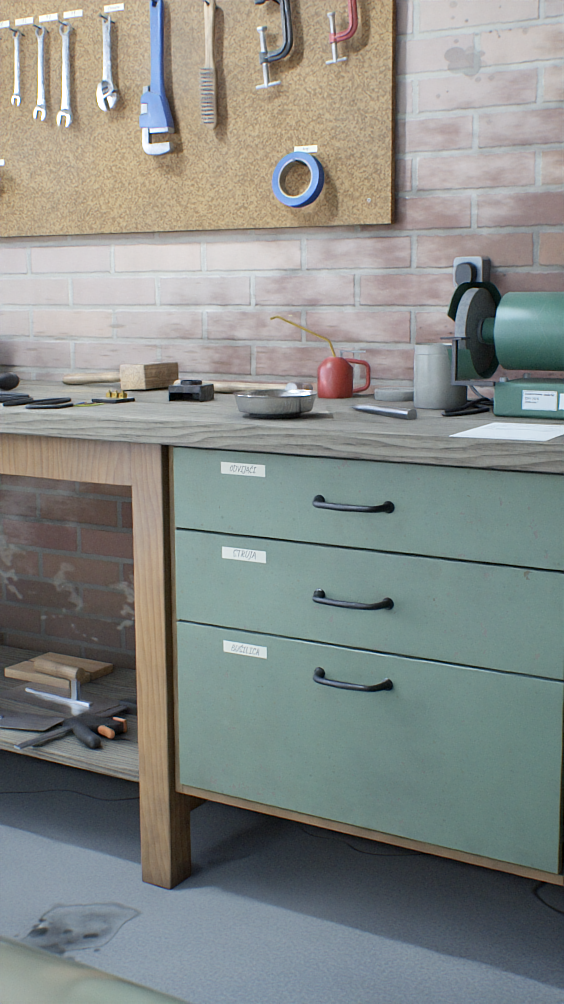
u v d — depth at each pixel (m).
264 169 2.725
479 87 2.484
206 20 2.709
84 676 2.820
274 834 2.639
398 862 2.507
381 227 2.635
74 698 2.821
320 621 2.144
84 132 2.961
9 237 3.164
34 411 2.345
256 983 2.075
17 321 3.189
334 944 2.196
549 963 2.130
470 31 2.478
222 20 2.728
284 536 2.158
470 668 2.012
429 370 2.330
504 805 2.014
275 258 2.777
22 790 2.879
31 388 2.891
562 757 1.955
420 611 2.043
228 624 2.245
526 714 1.972
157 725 2.356
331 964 2.131
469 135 2.509
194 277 2.894
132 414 2.277
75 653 3.245
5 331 3.215
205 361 2.911
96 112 2.935
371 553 2.075
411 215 2.596
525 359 2.170
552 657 1.937
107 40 2.851
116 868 2.489
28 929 2.254
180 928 2.254
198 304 2.899
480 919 2.280
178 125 2.823
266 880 2.435
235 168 2.762
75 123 2.970
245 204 2.762
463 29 2.485
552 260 2.457
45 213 3.055
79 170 2.984
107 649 3.187
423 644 2.049
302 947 2.187
